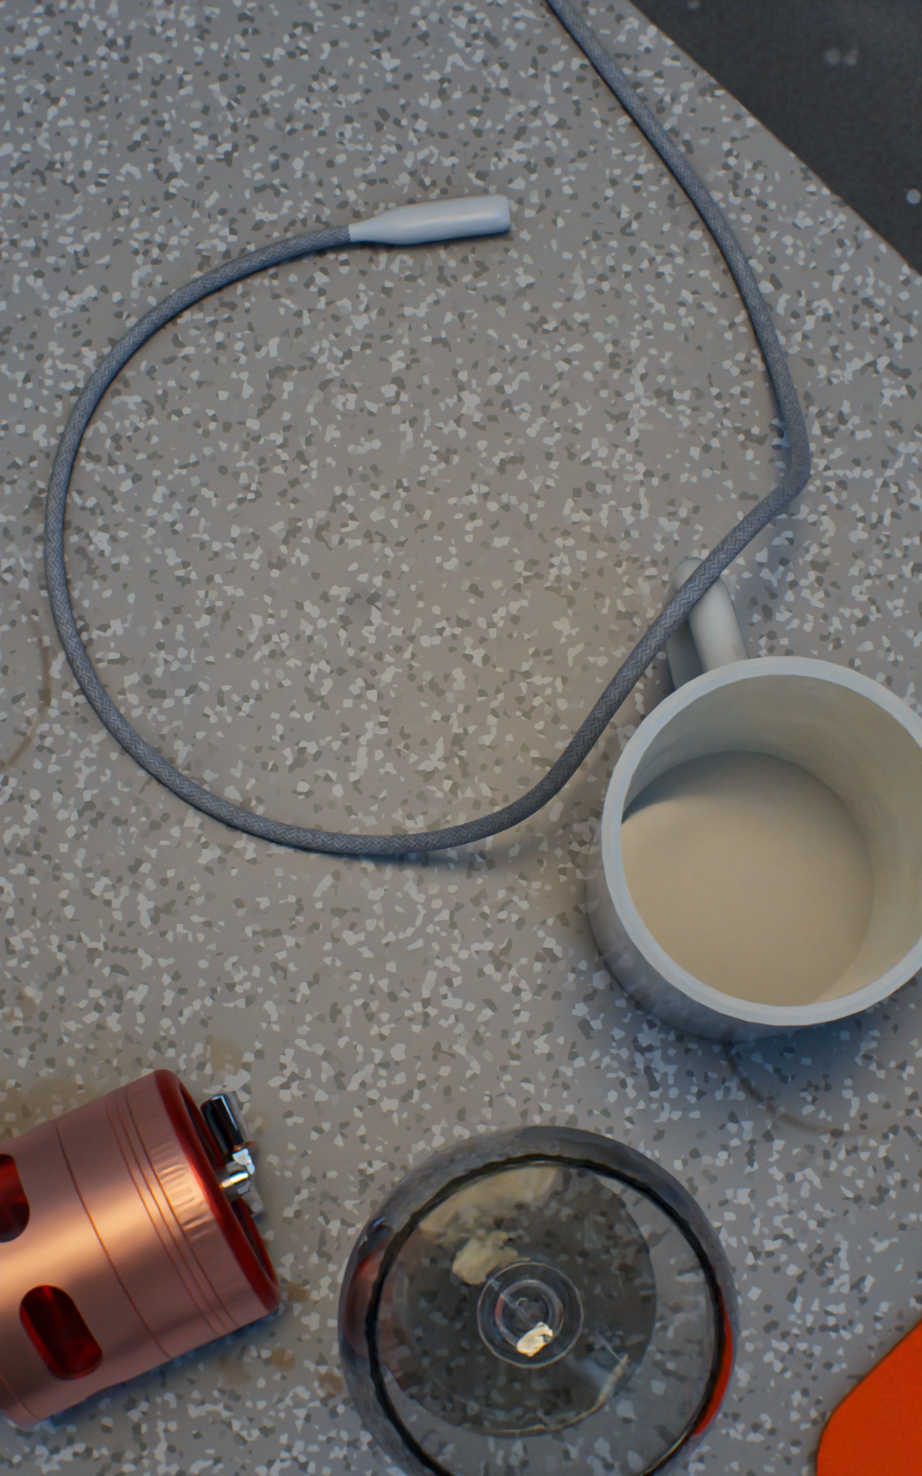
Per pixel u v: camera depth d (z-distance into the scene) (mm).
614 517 673
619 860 562
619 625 668
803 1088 648
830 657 667
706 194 684
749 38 1666
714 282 684
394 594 670
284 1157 645
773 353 671
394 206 688
